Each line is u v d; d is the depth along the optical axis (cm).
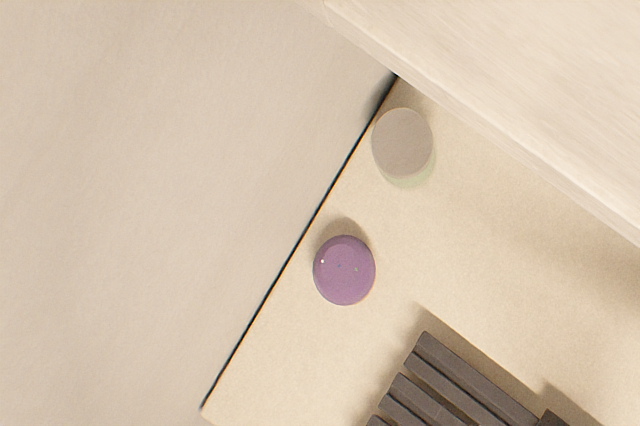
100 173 84.6
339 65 122.1
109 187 87.1
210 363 134.8
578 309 140.0
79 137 79.0
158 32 81.6
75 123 77.5
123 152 86.2
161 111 88.6
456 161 141.8
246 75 100.3
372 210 141.2
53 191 79.5
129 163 88.1
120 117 82.9
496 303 140.0
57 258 85.3
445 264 140.5
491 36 66.5
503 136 82.5
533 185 141.5
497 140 84.8
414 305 140.0
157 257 103.0
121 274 97.6
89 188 84.2
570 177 81.0
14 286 81.4
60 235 83.8
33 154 74.6
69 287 89.7
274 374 139.1
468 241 140.8
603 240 140.8
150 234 98.9
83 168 81.8
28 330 87.0
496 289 140.2
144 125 87.1
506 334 139.7
